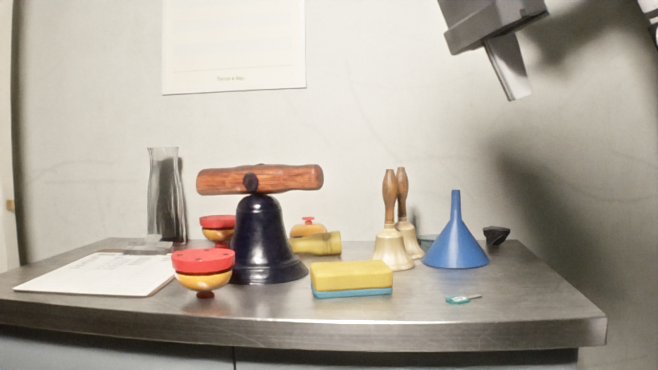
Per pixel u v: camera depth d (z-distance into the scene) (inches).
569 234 41.28
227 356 25.66
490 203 41.93
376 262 29.16
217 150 44.42
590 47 39.99
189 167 44.84
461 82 41.55
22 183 47.19
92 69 45.41
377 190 43.00
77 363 26.88
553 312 23.09
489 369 24.08
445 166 42.18
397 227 36.29
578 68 40.25
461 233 33.67
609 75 39.95
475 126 41.66
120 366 26.52
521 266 32.38
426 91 41.95
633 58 39.57
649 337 40.90
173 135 44.83
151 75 44.72
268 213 31.24
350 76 42.61
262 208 31.17
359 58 42.42
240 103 43.90
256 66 43.25
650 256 40.48
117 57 45.02
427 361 24.43
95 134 45.79
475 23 17.77
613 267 40.96
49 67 45.98
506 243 40.08
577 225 41.14
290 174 30.70
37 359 27.25
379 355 24.69
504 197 41.76
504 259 34.59
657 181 40.00
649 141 39.87
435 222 42.59
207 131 44.42
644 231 40.42
